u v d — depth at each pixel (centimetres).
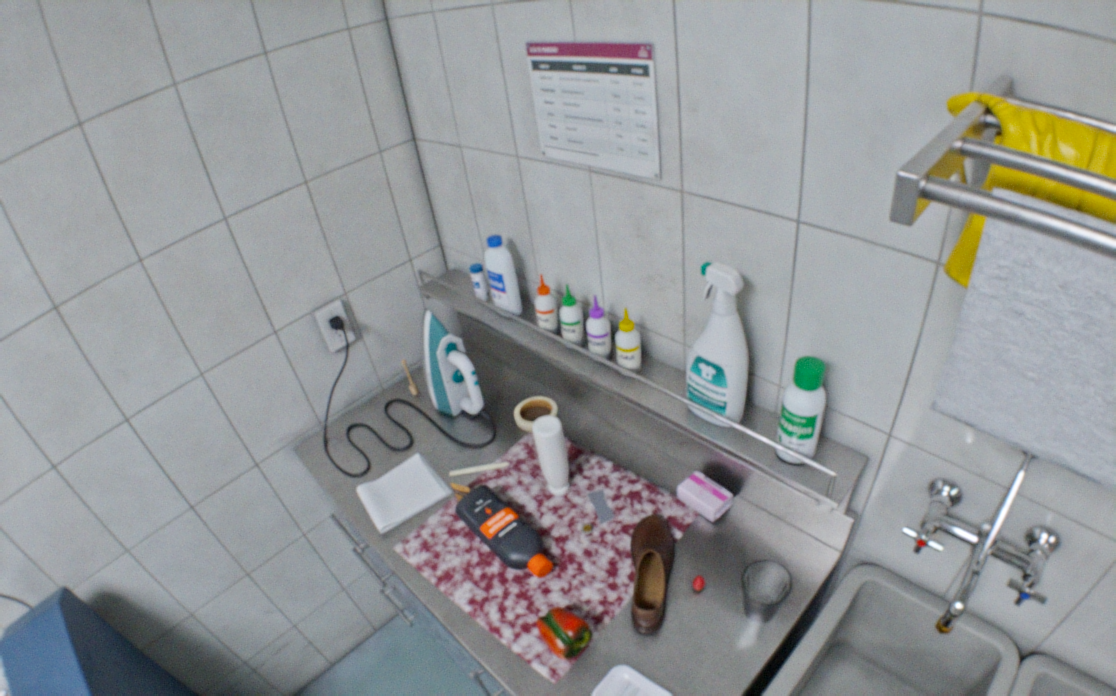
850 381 83.0
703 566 102.1
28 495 93.9
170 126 94.7
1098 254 22.0
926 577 89.5
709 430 96.6
